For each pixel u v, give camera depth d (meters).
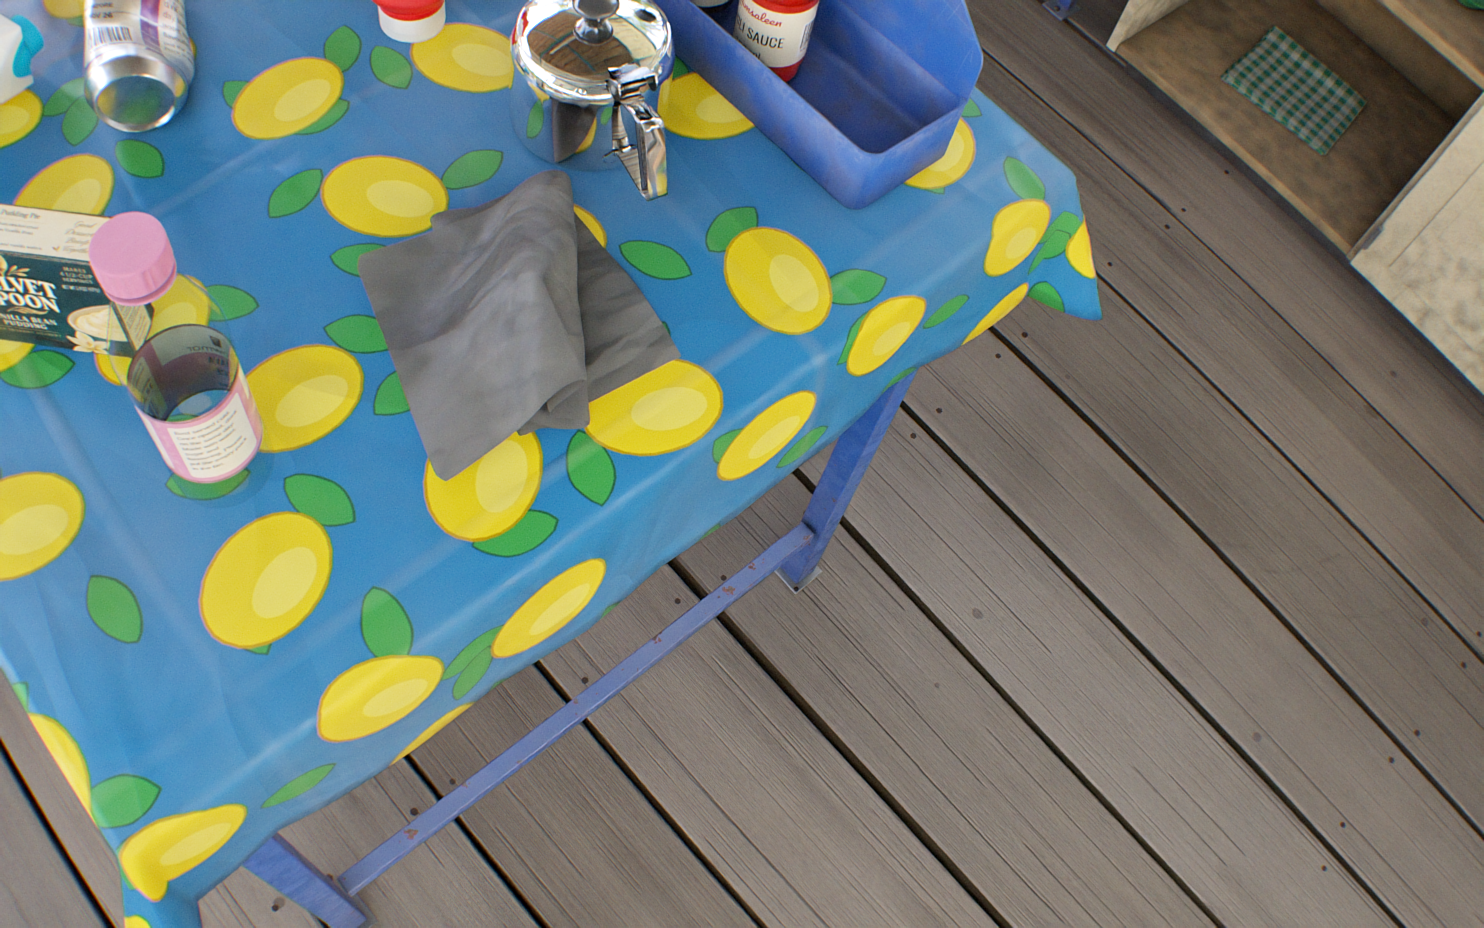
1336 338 1.763
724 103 0.805
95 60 0.685
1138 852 1.356
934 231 0.777
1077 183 1.826
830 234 0.765
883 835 1.331
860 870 1.309
